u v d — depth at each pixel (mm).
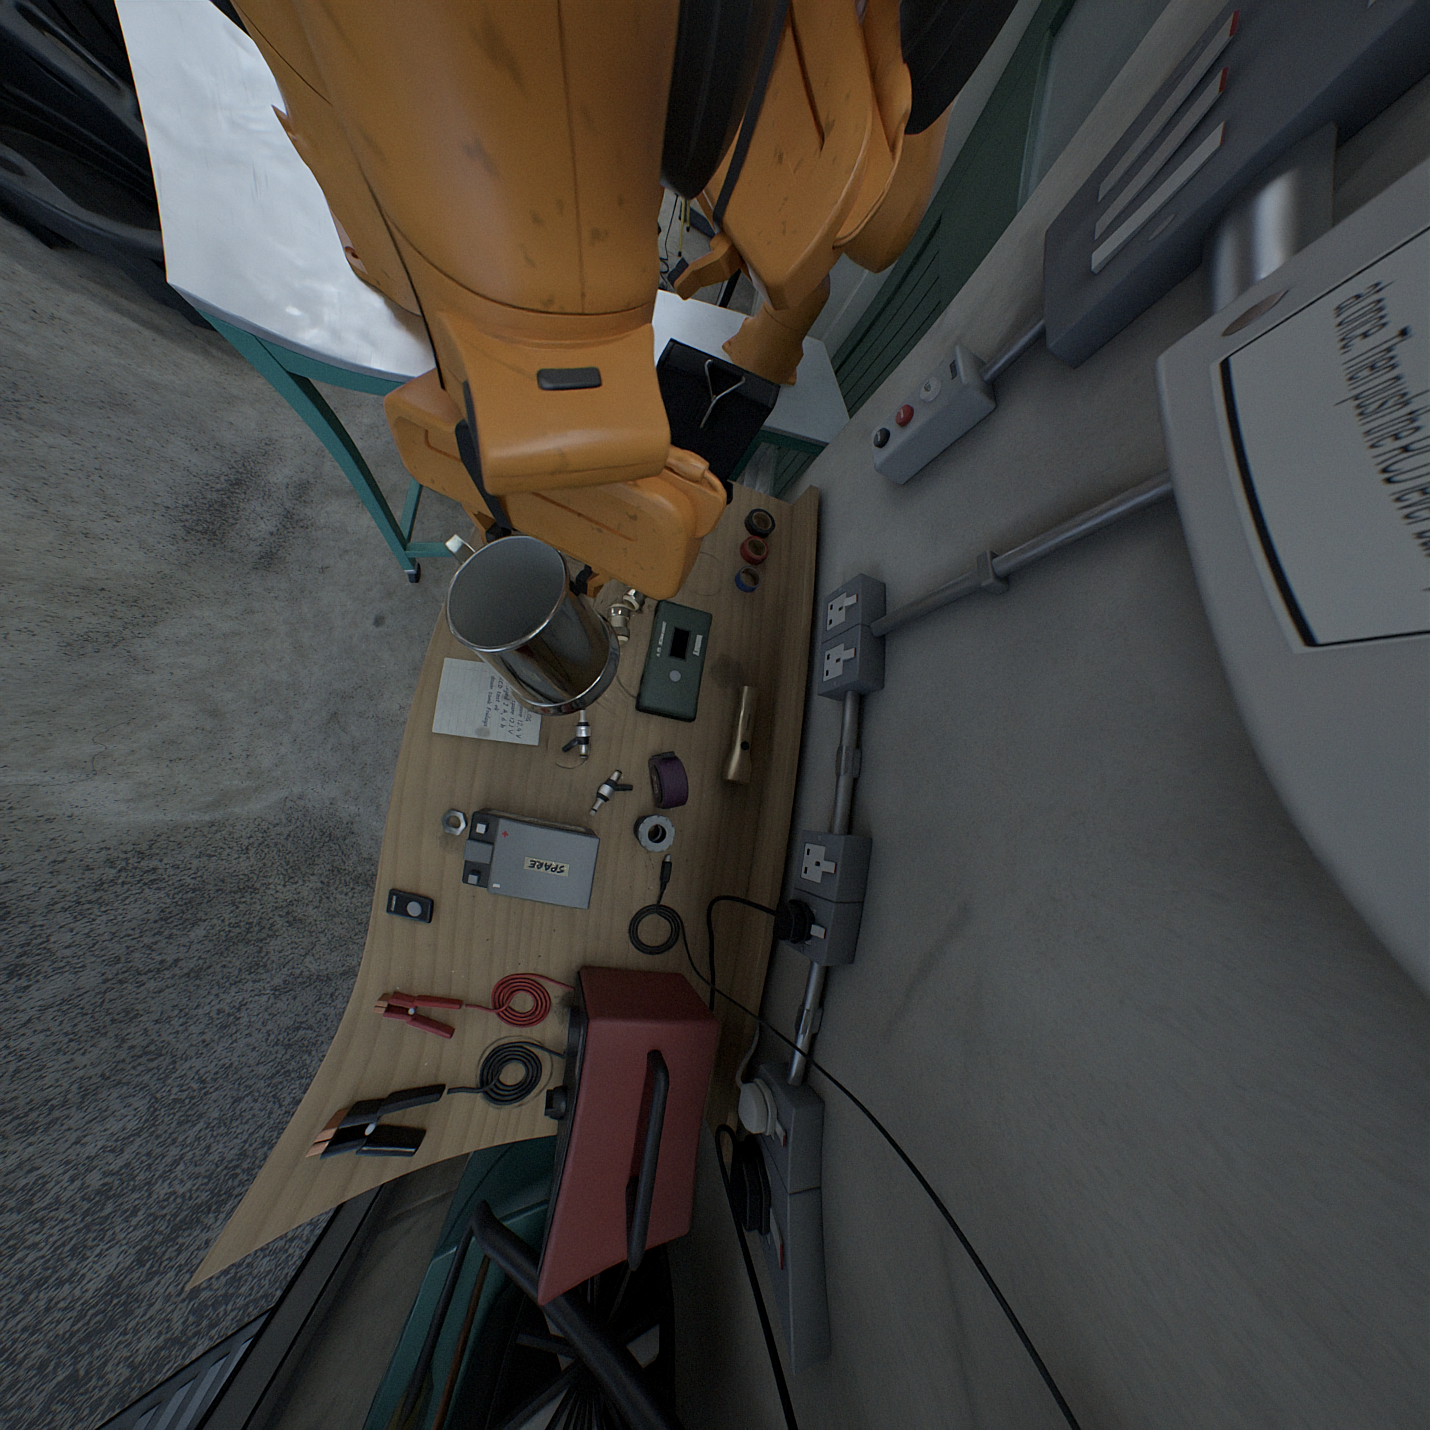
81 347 1101
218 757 970
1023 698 306
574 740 575
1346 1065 162
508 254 93
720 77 135
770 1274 342
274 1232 382
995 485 363
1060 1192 213
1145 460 241
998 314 387
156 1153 858
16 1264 827
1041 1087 219
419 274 103
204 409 1139
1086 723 247
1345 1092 162
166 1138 861
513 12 75
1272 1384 179
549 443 115
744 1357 415
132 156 1208
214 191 525
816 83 192
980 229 680
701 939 582
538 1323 402
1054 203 370
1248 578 136
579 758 581
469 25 76
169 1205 857
